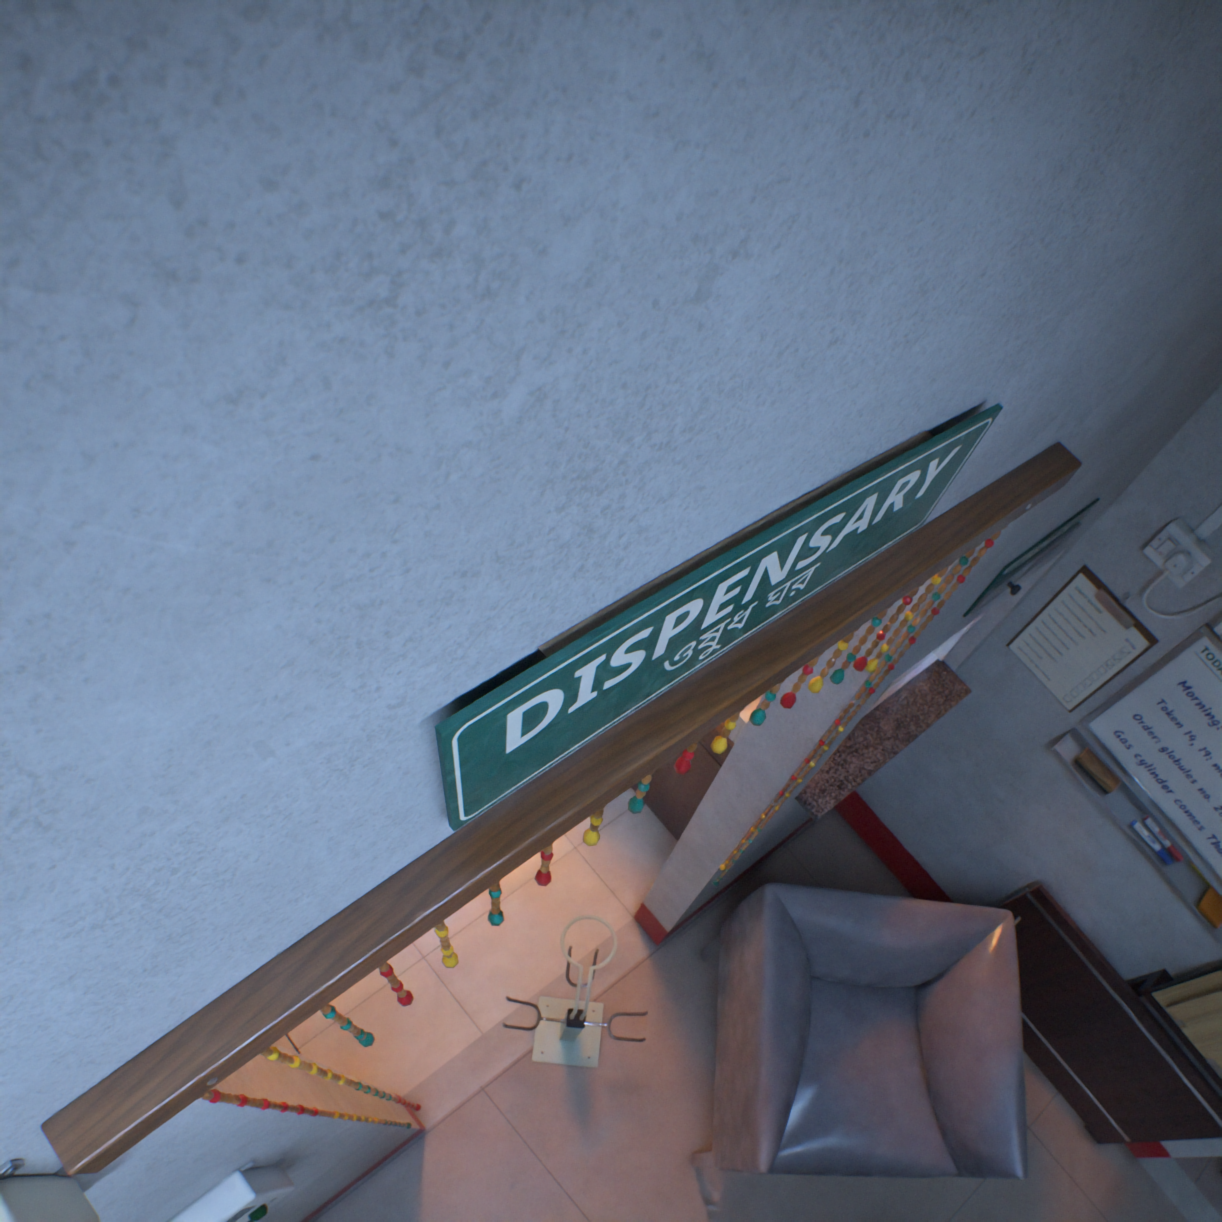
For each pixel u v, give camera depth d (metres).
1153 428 1.090
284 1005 0.444
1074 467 0.734
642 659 0.436
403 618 0.285
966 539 0.667
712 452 0.336
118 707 0.218
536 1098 2.418
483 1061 2.428
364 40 0.120
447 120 0.144
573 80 0.153
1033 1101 2.689
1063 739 1.876
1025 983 2.465
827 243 0.262
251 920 0.395
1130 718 1.745
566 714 0.426
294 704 0.280
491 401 0.225
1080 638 1.737
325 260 0.154
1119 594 1.603
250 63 0.112
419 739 0.369
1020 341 0.461
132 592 0.190
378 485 0.222
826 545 0.488
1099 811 1.986
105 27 0.093
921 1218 2.486
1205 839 1.757
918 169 0.255
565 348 0.227
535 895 2.638
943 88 0.225
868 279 0.298
